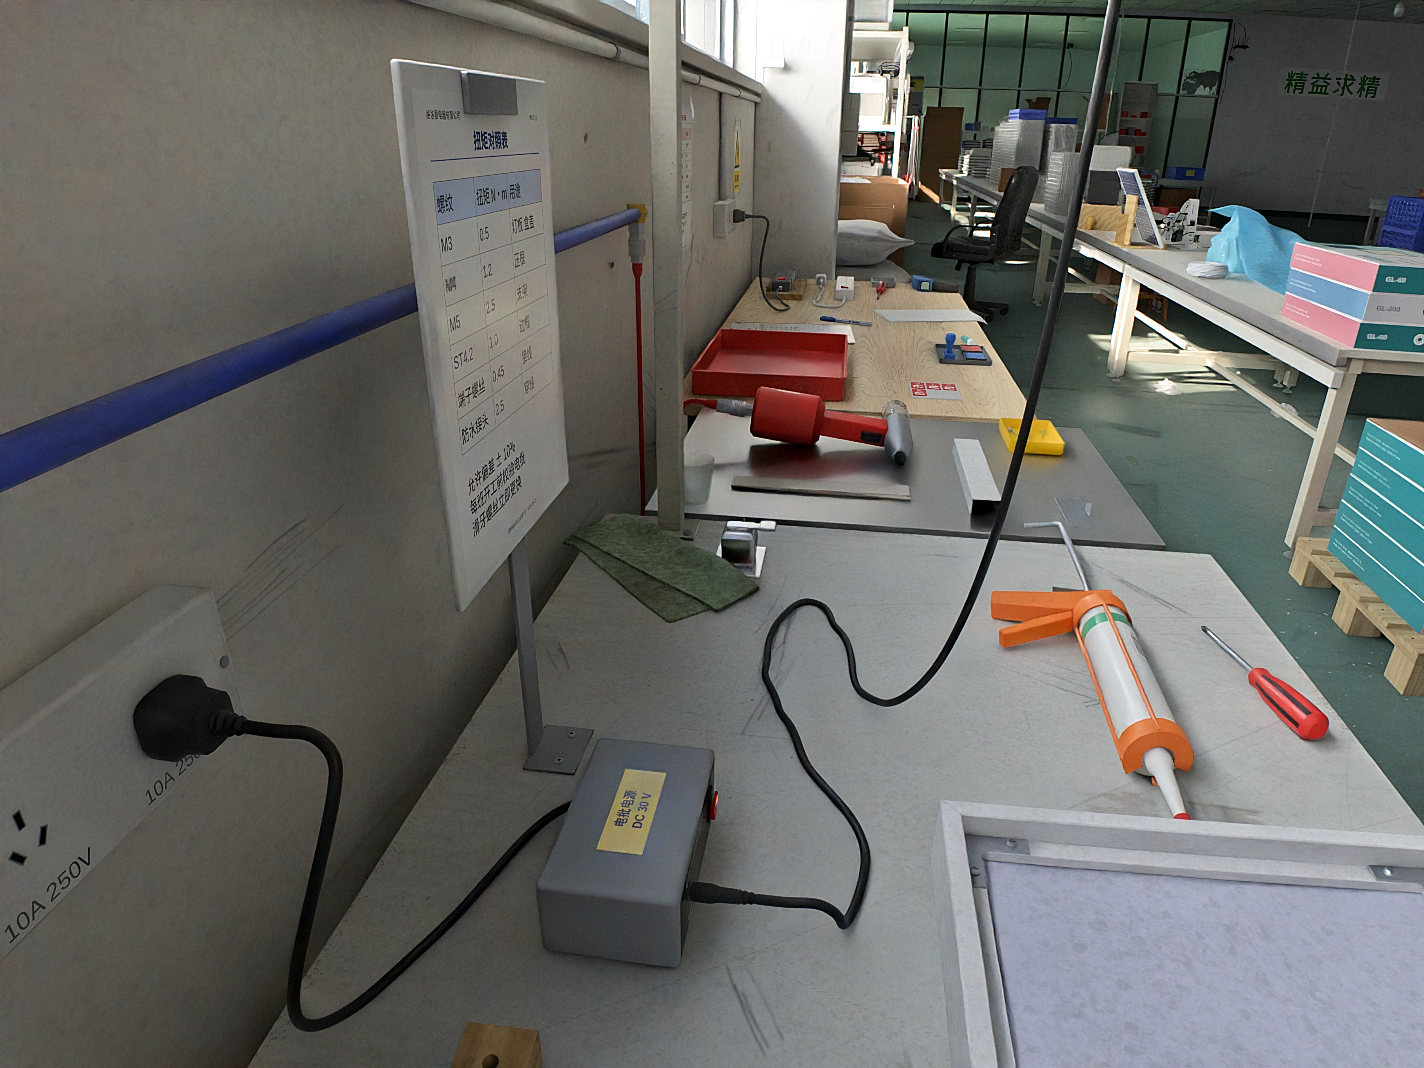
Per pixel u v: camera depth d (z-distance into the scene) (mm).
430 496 788
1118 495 1293
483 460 578
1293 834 584
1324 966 519
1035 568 1072
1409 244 8235
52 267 384
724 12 2868
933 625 946
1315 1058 464
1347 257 2614
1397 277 2463
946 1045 504
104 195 409
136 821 411
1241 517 3190
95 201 404
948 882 554
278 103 533
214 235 488
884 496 1269
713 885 566
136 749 410
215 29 471
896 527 1181
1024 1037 481
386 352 692
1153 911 561
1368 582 2416
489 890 608
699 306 2161
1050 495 1289
